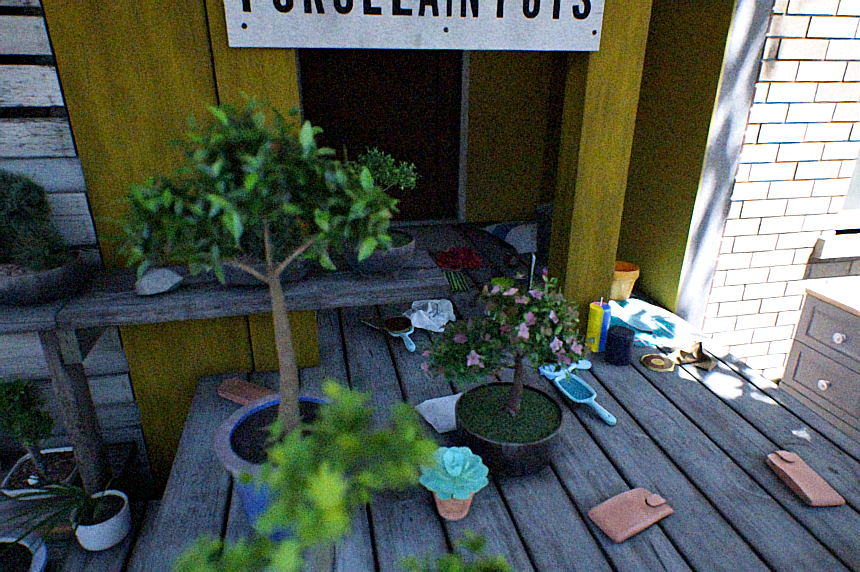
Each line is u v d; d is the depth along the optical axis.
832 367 2.131
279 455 0.543
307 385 1.633
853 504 1.217
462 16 1.423
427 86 2.929
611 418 1.466
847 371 2.075
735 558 1.083
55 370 1.283
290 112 0.909
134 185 0.816
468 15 1.425
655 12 2.085
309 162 0.855
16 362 1.562
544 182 3.188
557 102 2.946
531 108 3.048
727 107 1.839
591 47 1.523
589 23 1.497
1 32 1.254
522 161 3.153
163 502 1.205
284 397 1.040
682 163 2.001
